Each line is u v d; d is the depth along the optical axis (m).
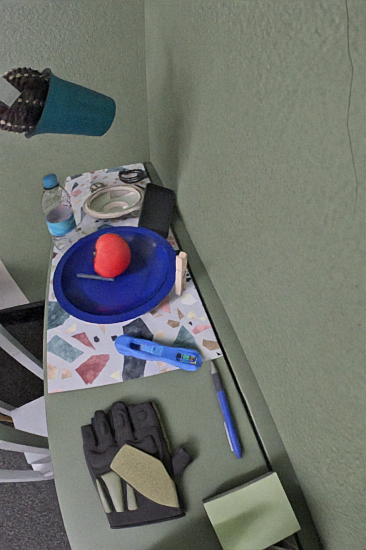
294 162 0.159
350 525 0.105
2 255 0.860
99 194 0.582
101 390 0.297
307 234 0.168
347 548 0.095
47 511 0.574
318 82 0.106
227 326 0.366
